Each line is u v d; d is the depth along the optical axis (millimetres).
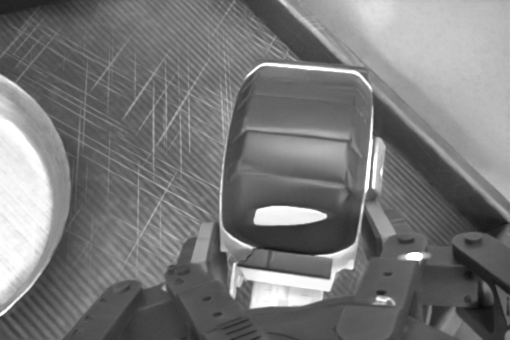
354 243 186
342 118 178
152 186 313
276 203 178
